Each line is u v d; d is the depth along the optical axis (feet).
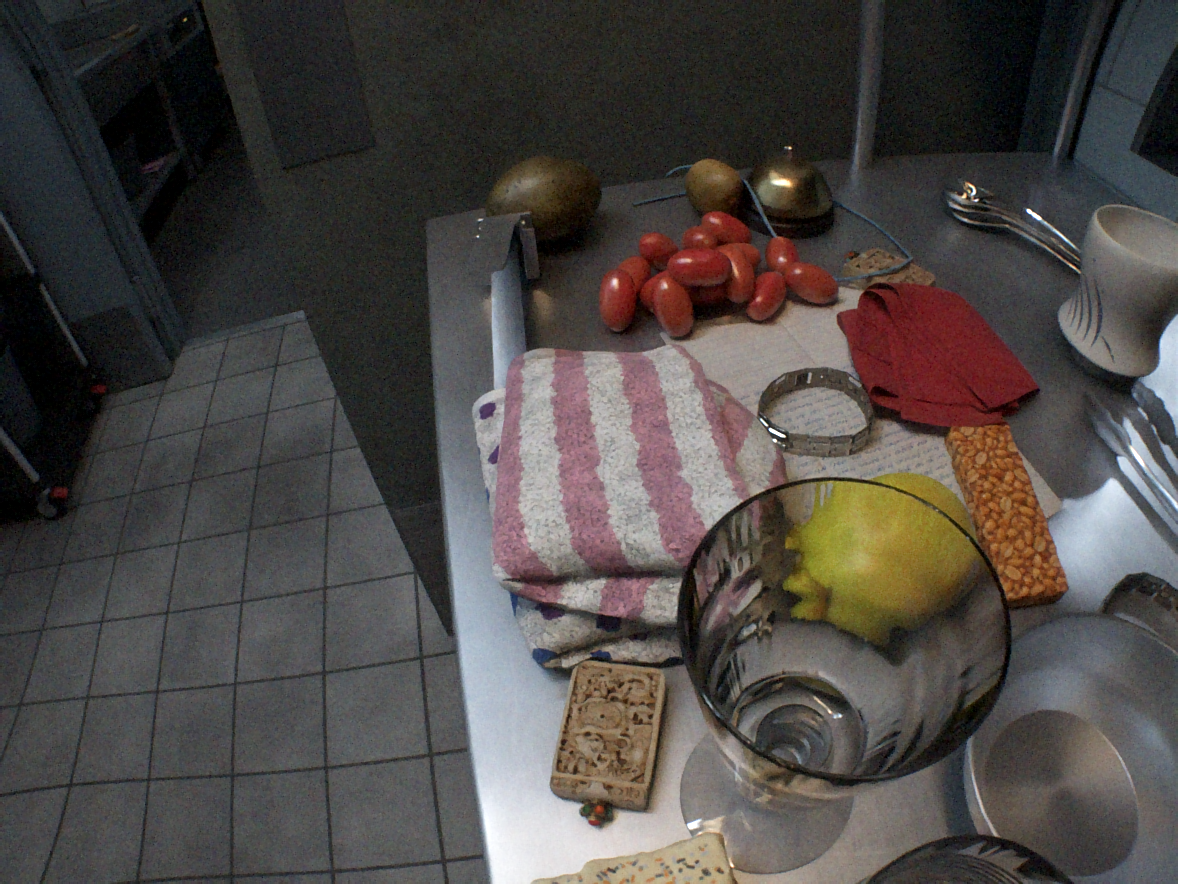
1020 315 1.588
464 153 2.290
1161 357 1.444
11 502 5.511
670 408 1.154
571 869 0.857
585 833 0.894
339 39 1.912
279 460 5.599
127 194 8.478
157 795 3.610
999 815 0.796
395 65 2.022
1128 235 1.338
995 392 1.344
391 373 2.872
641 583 0.996
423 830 3.509
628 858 0.756
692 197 1.931
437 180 2.338
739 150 2.468
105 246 5.405
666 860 0.747
